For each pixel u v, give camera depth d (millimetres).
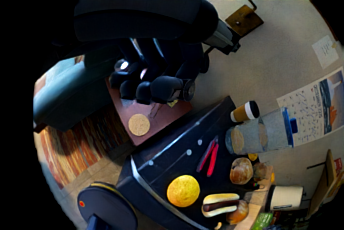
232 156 324
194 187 174
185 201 152
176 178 193
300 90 239
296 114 284
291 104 289
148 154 238
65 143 340
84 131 535
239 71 392
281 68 266
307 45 136
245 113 322
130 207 427
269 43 250
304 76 206
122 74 58
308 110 234
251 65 346
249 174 261
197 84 573
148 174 163
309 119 239
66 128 307
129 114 396
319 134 204
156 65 76
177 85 52
